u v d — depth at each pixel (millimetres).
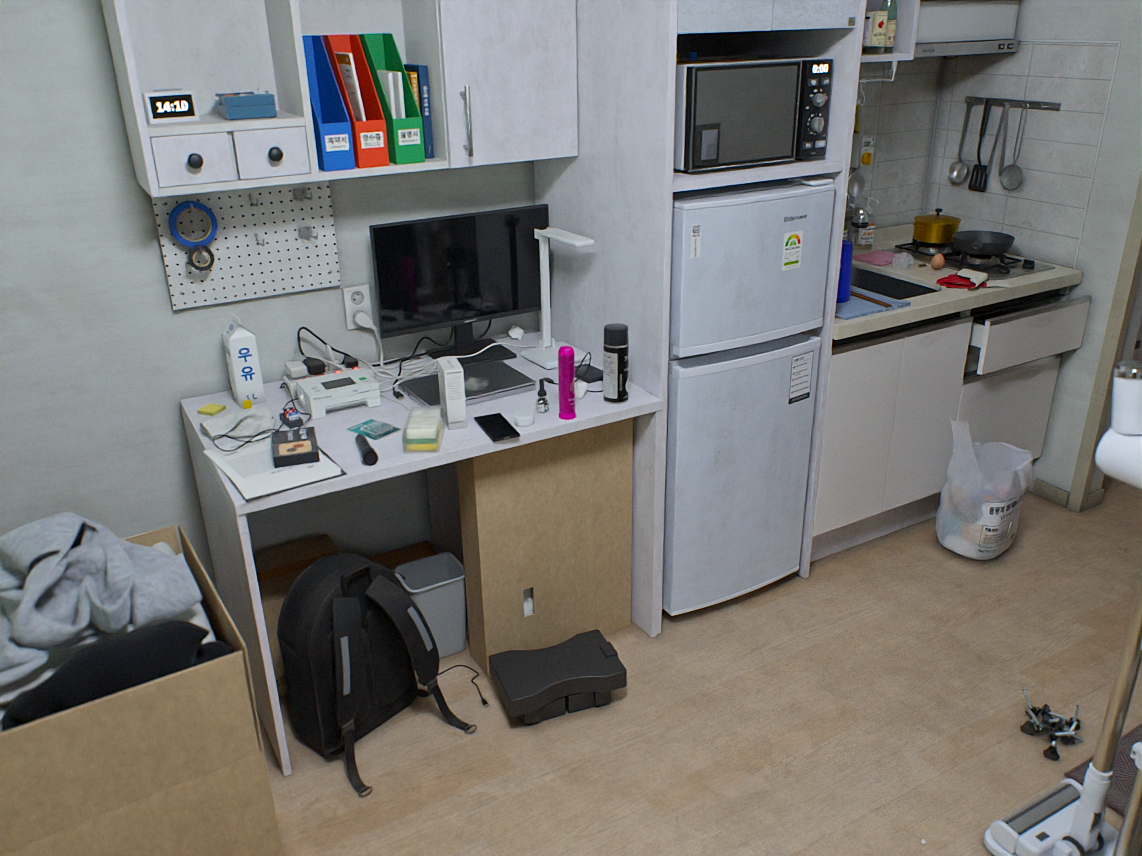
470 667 2663
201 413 2438
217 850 1850
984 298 2978
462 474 2443
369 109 2390
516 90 2419
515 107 2434
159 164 2089
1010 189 3323
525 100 2440
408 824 2152
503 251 2730
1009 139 3321
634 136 2326
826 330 2709
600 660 2499
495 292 2764
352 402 2424
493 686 2587
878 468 3035
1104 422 3273
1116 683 1822
